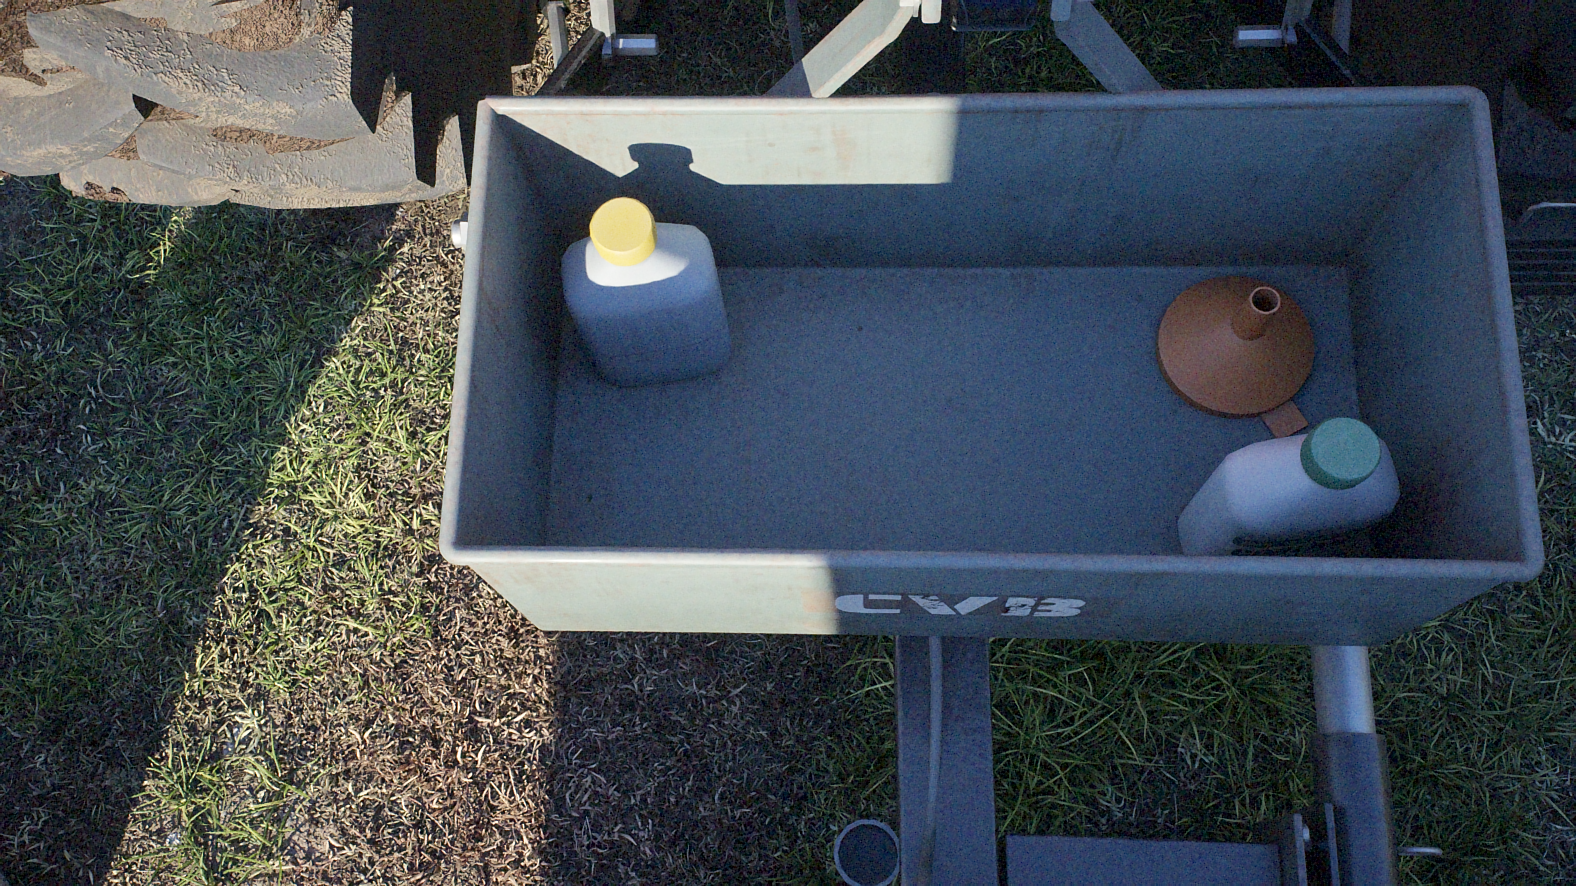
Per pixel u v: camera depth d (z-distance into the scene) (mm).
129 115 1239
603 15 1288
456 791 1675
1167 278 1183
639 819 1655
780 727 1663
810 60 977
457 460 907
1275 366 1125
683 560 882
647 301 1029
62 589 1766
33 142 1304
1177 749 1646
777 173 1051
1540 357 1756
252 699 1718
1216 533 1018
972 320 1181
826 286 1197
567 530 1149
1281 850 1210
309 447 1802
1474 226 937
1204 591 936
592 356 1129
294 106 1224
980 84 1889
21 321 1865
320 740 1699
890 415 1162
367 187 1403
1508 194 1490
